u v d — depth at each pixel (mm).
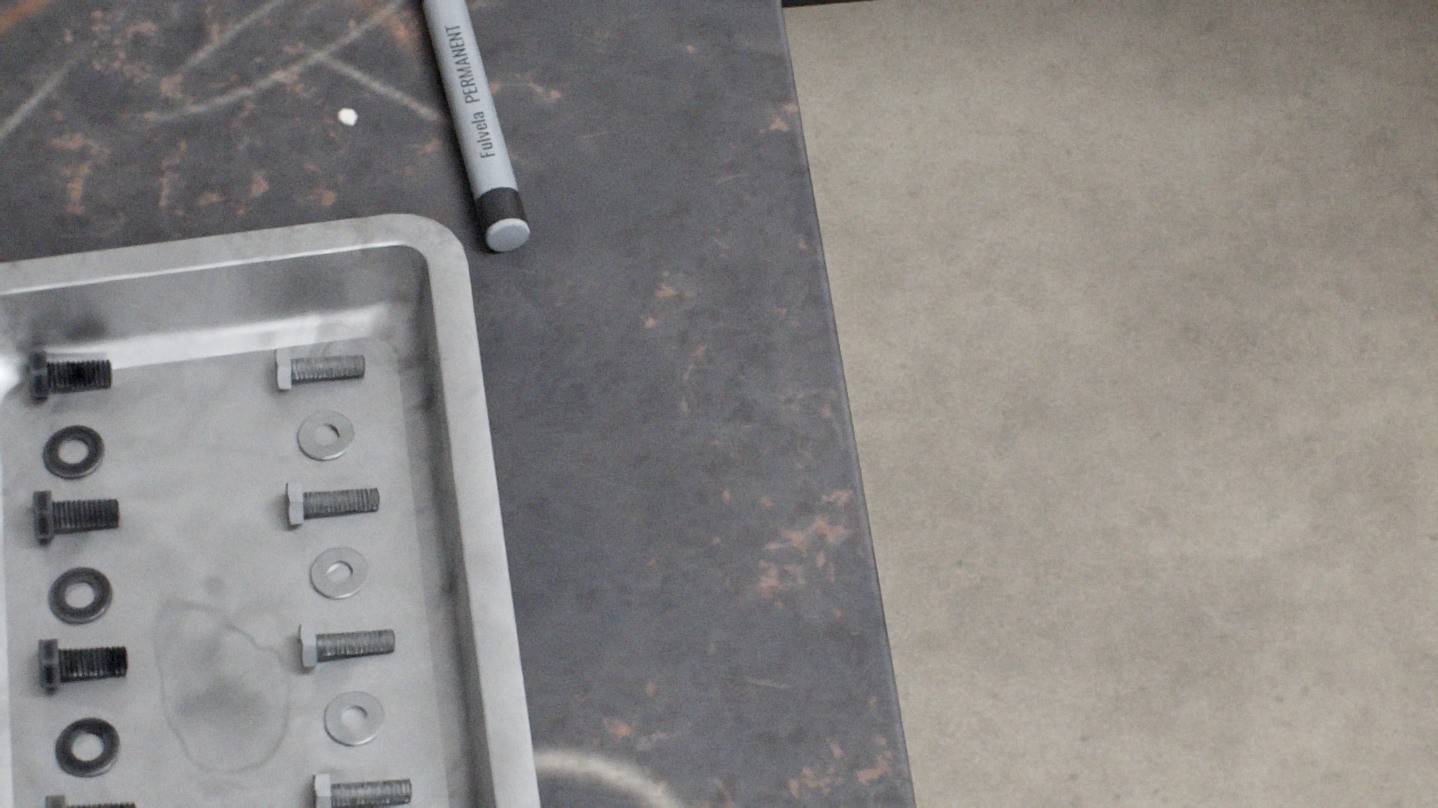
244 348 891
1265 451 1934
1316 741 1820
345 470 868
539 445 878
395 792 806
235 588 847
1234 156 2064
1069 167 2059
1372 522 1905
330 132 941
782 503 867
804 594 851
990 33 2124
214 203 926
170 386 884
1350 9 2138
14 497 863
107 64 956
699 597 850
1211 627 1864
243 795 812
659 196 927
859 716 830
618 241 917
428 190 928
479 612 813
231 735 822
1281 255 2019
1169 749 1818
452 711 824
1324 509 1910
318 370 879
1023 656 1853
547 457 875
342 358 882
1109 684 1842
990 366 1970
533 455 876
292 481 866
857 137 2072
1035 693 1839
